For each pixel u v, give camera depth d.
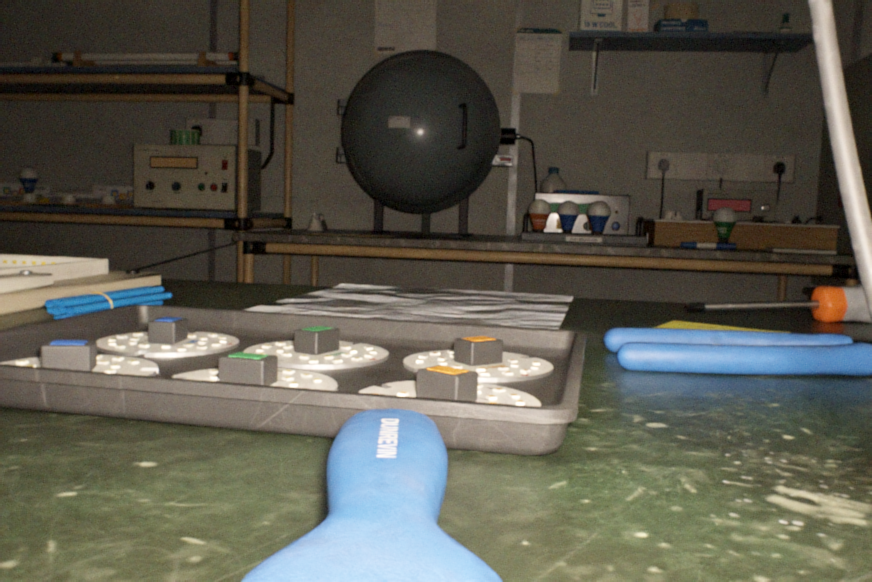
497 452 0.240
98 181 2.964
